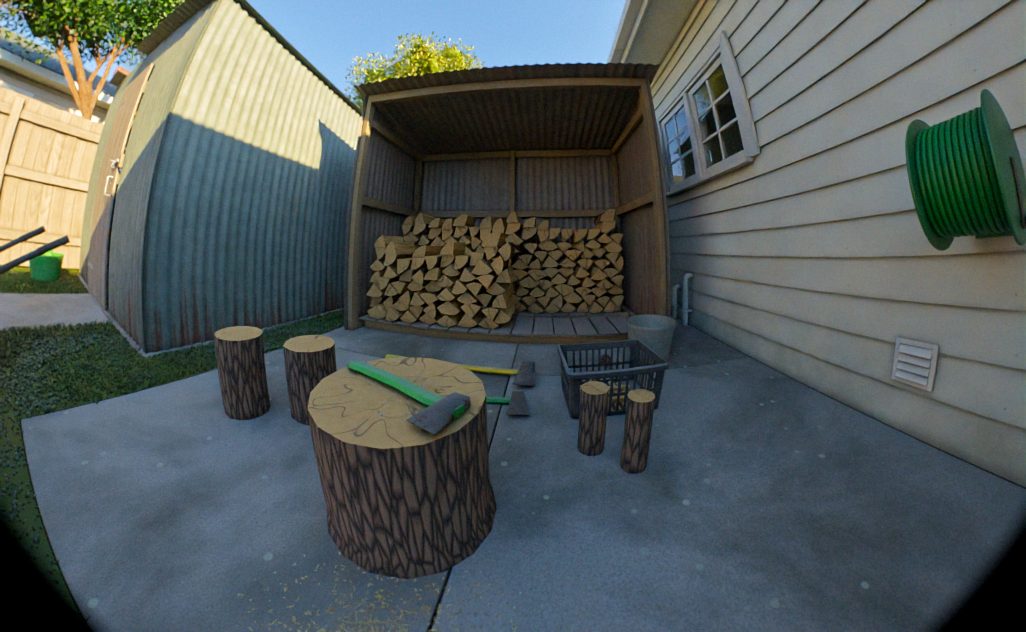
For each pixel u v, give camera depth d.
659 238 1.643
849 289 0.612
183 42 1.001
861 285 0.562
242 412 0.565
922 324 0.301
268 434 0.545
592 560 0.295
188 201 0.991
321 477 0.333
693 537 0.294
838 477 0.259
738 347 1.248
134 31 1.714
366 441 0.329
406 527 0.288
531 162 2.997
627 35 2.021
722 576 0.179
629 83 1.859
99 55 1.562
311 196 2.031
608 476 0.553
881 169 0.501
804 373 0.742
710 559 0.226
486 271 1.829
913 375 0.276
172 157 0.887
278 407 0.701
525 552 0.328
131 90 1.053
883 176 0.499
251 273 1.398
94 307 0.655
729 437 0.595
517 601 0.211
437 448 0.362
